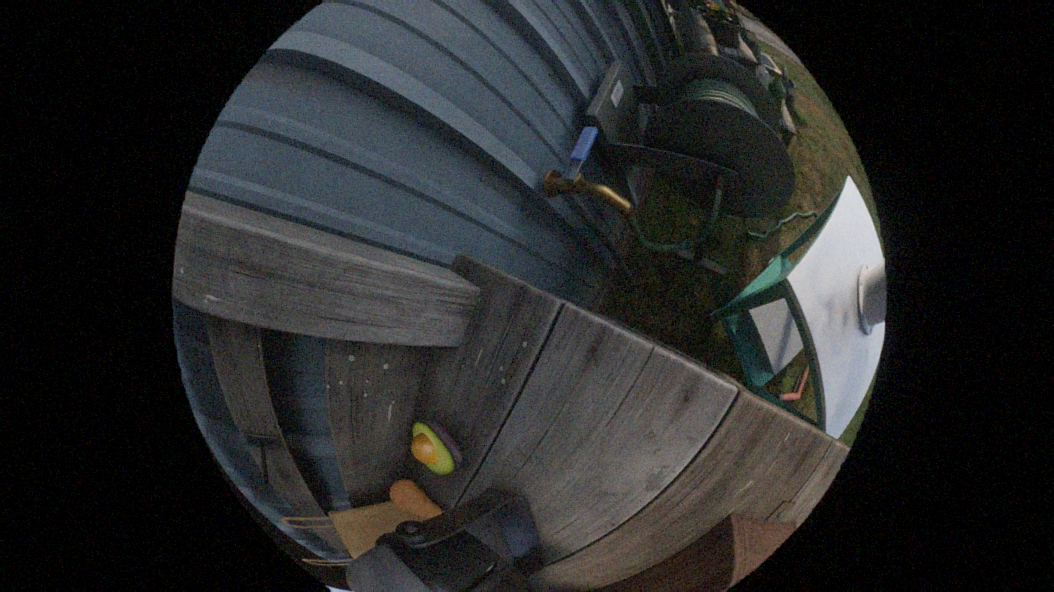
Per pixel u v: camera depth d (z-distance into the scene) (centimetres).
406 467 28.9
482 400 20.7
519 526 14.8
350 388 18.5
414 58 14.5
